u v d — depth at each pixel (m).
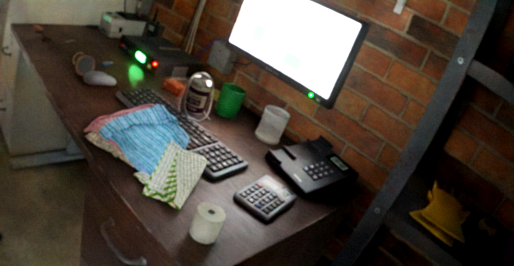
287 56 1.147
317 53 1.081
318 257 1.253
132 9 1.744
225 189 0.849
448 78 0.603
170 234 0.647
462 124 0.916
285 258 0.906
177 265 0.592
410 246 1.041
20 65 1.414
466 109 0.904
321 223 0.966
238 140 1.100
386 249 1.092
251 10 1.212
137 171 0.772
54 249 1.280
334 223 1.087
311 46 1.090
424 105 0.981
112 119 0.800
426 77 0.967
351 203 1.058
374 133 1.087
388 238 1.086
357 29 0.993
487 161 0.877
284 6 1.131
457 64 0.589
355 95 1.113
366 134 1.104
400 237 1.061
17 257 1.141
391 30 1.014
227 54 1.352
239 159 0.947
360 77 1.095
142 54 1.313
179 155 0.843
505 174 0.845
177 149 0.856
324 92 1.082
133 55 1.352
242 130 1.173
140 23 1.575
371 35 1.055
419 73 0.979
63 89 0.945
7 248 1.146
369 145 1.101
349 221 1.167
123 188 0.703
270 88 1.305
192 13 1.512
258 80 1.334
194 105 1.097
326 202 0.973
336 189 1.009
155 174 0.757
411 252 1.040
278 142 1.186
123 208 0.681
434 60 0.946
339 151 1.167
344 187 1.030
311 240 0.995
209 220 0.639
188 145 0.918
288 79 1.155
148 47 1.365
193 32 1.518
